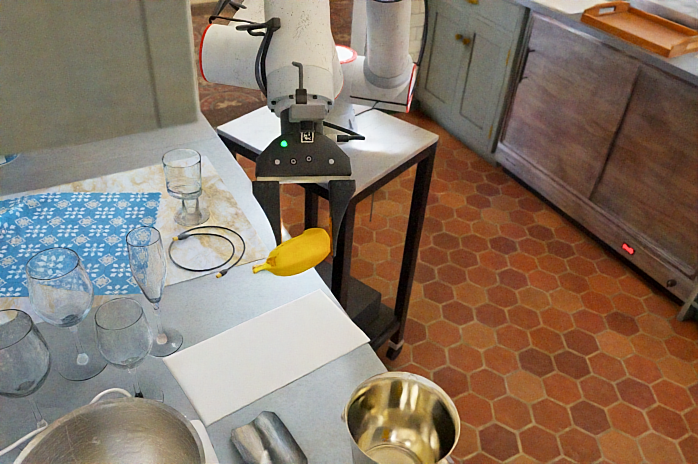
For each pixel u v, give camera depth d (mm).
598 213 2648
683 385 2137
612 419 2003
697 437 1969
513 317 2351
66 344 963
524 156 2972
